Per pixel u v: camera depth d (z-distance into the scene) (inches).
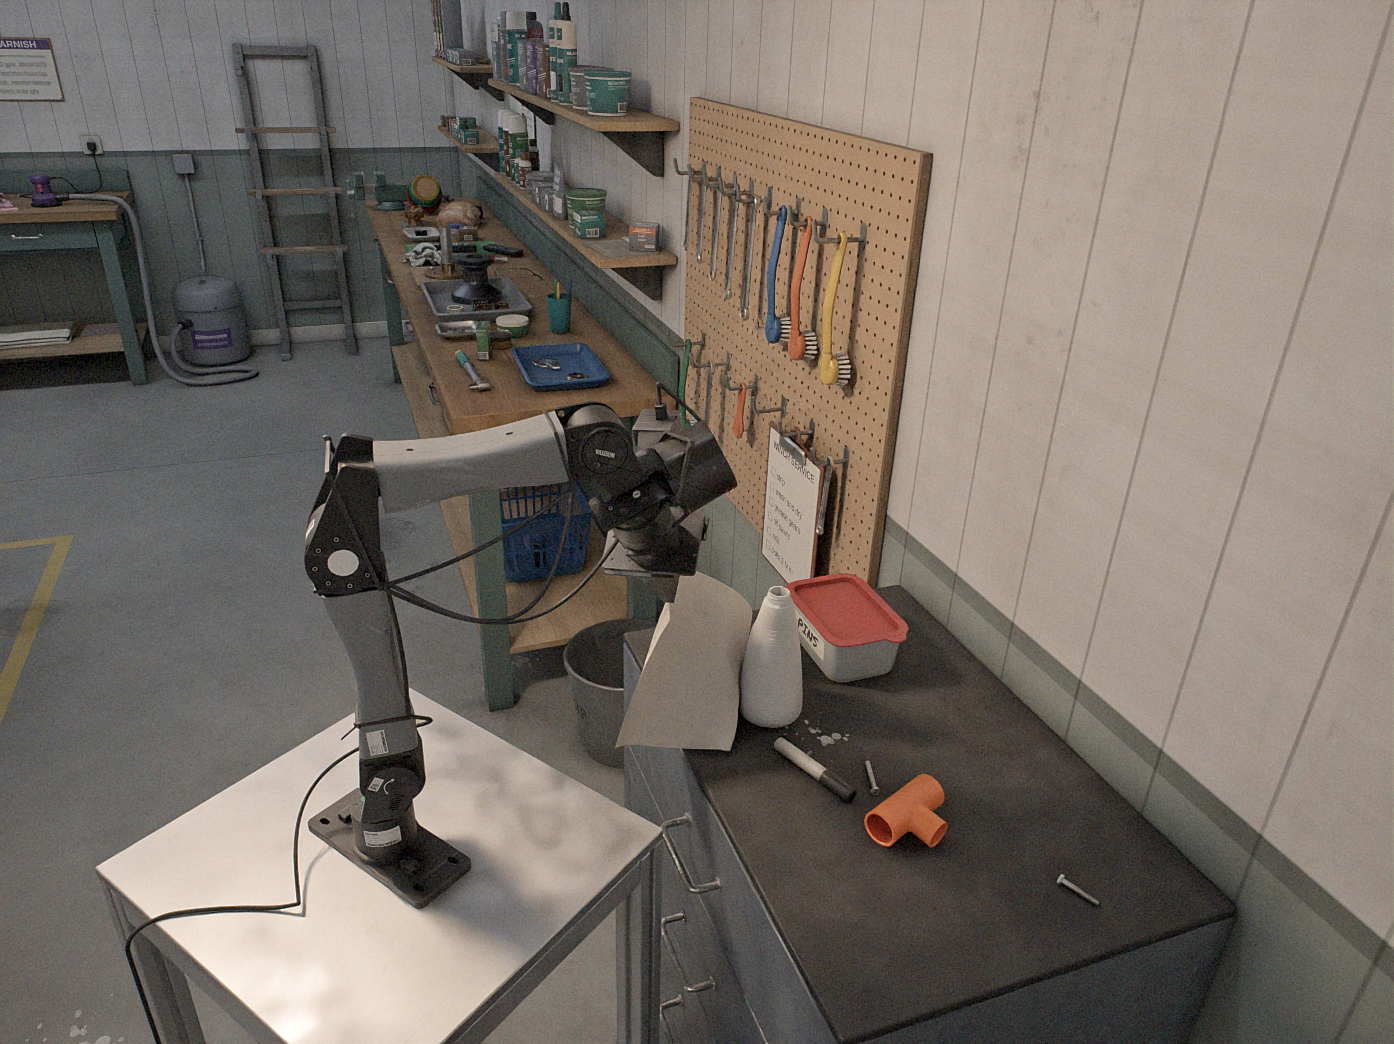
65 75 188.75
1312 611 35.45
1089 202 42.96
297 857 40.66
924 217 54.66
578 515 115.95
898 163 54.97
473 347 110.14
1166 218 39.19
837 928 38.62
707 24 79.45
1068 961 37.57
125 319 191.17
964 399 53.52
